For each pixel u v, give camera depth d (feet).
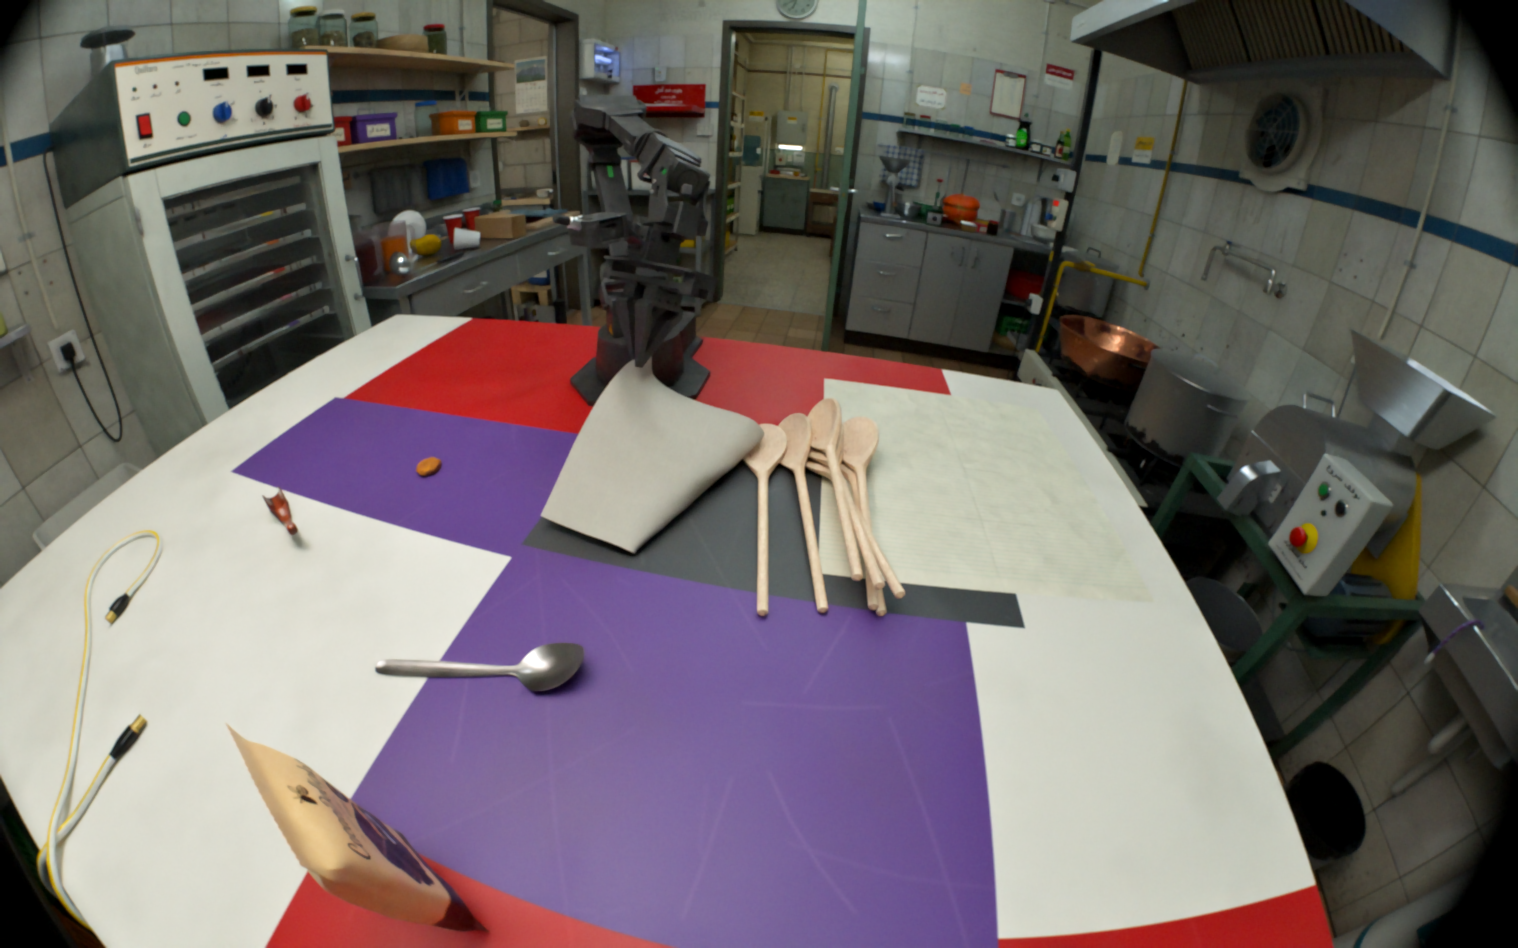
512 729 1.046
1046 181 9.960
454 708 1.066
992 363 10.798
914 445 2.206
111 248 1.892
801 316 12.682
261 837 0.680
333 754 0.895
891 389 2.671
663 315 1.803
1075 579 1.538
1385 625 2.135
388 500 1.679
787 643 1.324
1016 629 1.368
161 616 1.055
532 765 0.980
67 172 1.598
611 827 0.888
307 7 3.086
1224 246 4.774
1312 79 2.934
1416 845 1.297
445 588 1.377
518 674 1.163
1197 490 5.452
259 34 3.021
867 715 1.146
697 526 1.698
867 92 9.801
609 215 1.470
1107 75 7.752
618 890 0.780
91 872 0.410
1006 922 0.715
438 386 2.455
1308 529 2.095
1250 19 3.244
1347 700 2.531
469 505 1.699
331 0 3.634
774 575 1.532
